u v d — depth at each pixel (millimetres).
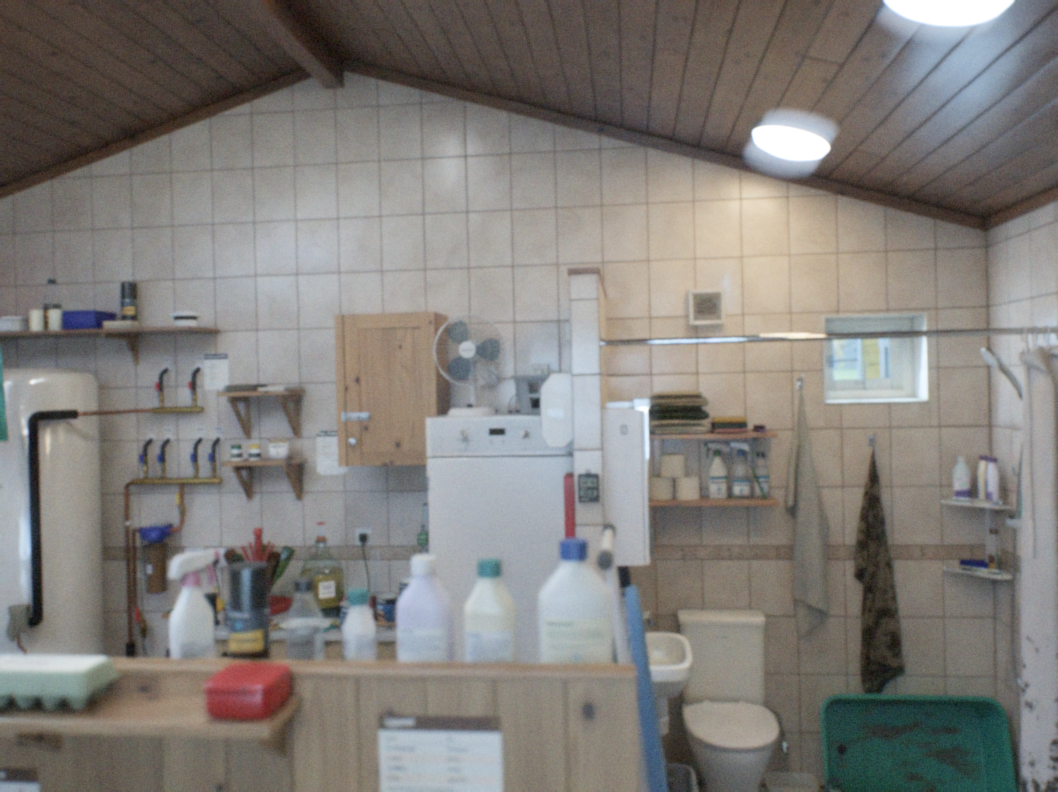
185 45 3630
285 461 4002
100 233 4302
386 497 4142
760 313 3936
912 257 3857
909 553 3868
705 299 4201
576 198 4028
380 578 4148
